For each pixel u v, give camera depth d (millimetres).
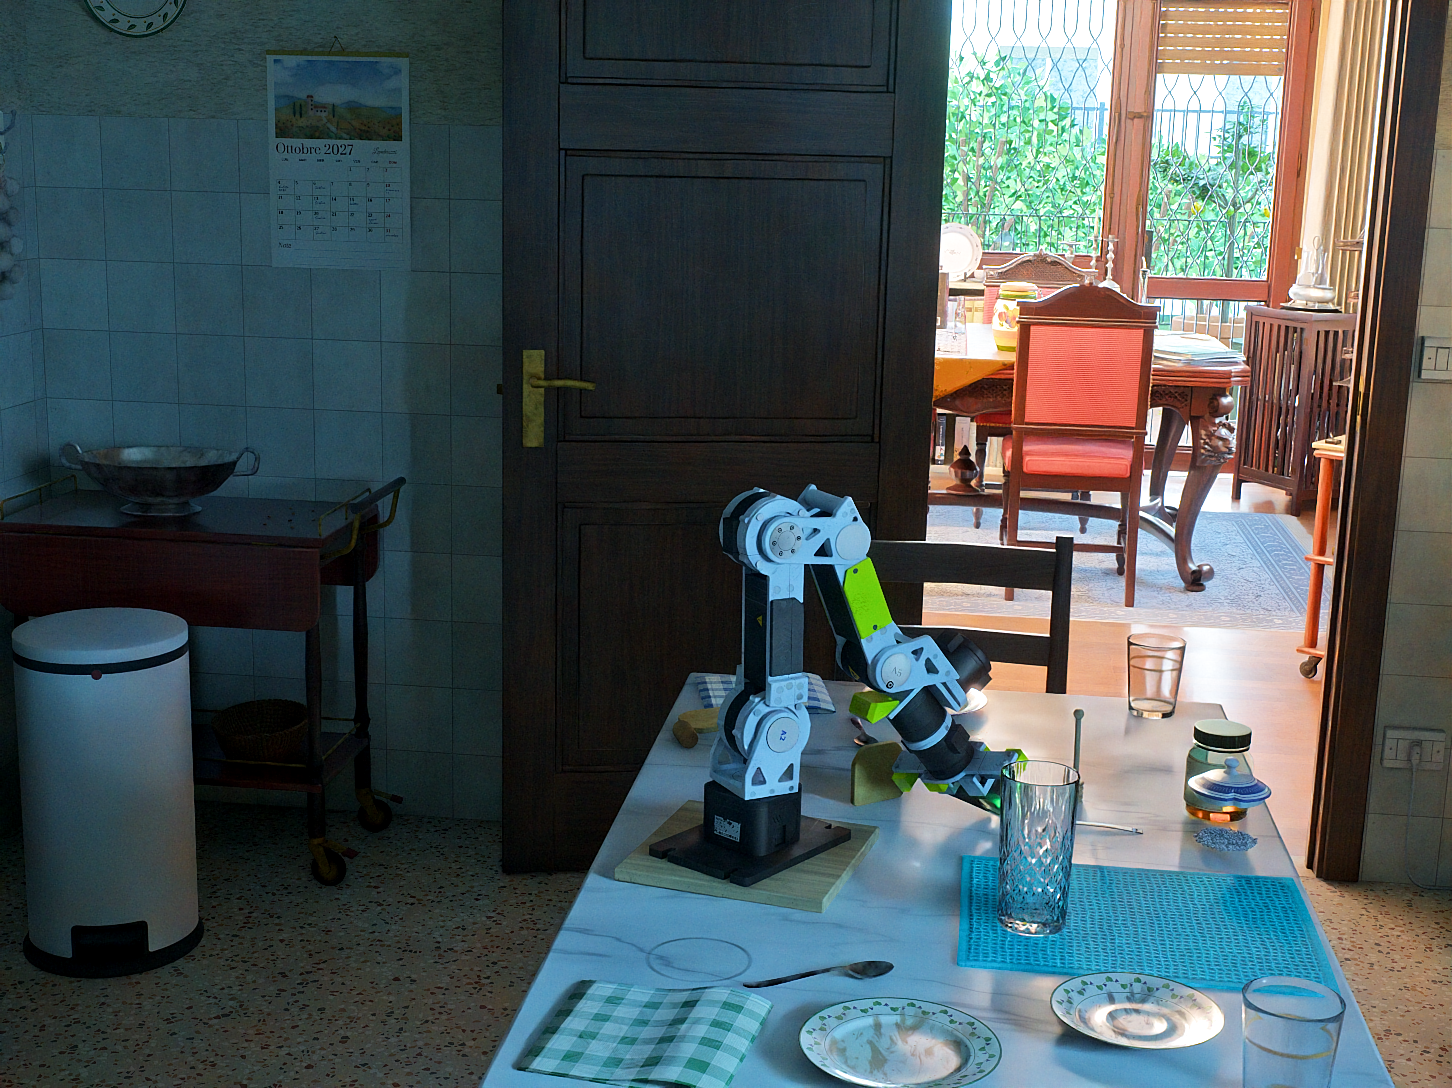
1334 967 1731
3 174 3815
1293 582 6684
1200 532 7506
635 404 3725
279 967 3452
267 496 4115
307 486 4098
